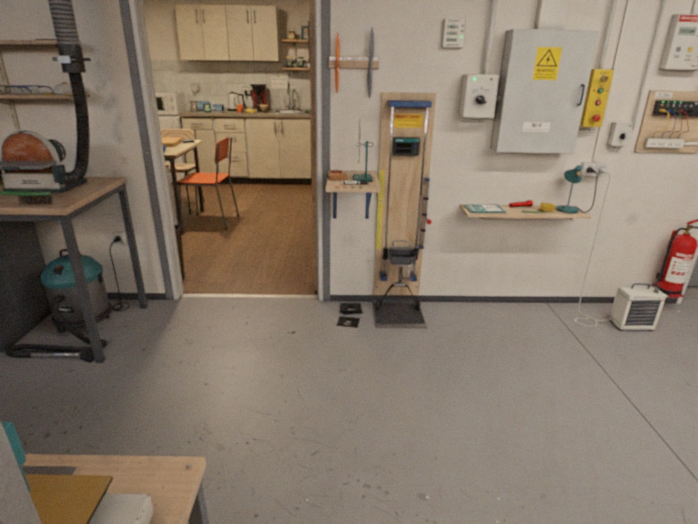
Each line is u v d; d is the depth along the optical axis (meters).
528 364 2.406
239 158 5.749
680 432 1.958
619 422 2.014
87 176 2.586
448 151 2.635
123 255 2.883
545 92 2.390
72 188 2.335
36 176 2.214
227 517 1.567
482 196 2.746
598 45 2.412
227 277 3.339
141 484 0.825
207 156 5.733
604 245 2.882
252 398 2.133
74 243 2.104
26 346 2.447
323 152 2.626
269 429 1.953
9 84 2.464
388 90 2.498
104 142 2.597
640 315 2.673
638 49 2.420
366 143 2.386
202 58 5.500
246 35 5.403
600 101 2.448
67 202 2.100
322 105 2.521
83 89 2.265
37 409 2.037
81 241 2.842
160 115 5.674
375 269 2.917
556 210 2.676
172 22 5.610
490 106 2.441
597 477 1.738
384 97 2.496
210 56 5.492
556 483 1.712
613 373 2.341
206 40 5.420
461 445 1.884
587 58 2.324
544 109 2.425
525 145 2.502
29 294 2.616
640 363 2.423
